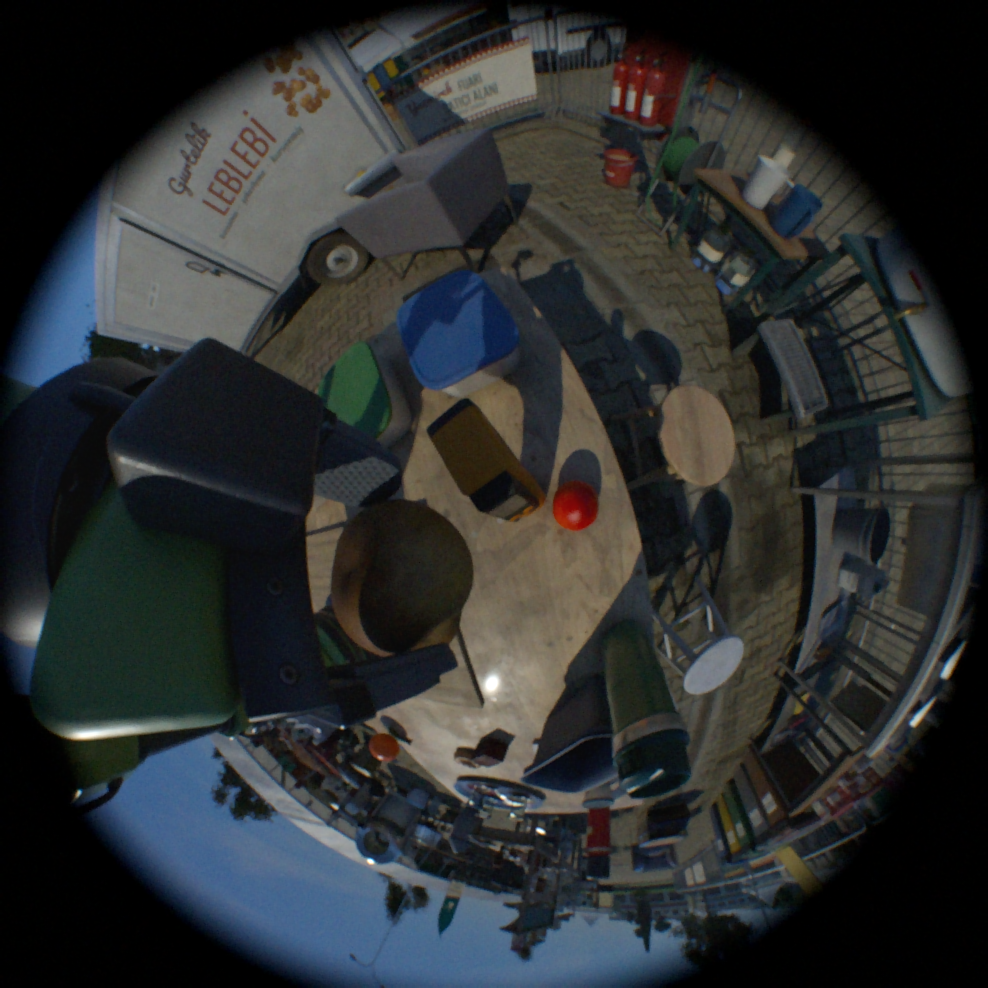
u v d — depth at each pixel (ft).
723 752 2.226
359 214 1.430
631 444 2.963
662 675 0.540
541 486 0.979
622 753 0.340
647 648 0.691
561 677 1.043
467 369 0.777
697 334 2.195
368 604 0.260
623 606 0.920
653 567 3.027
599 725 0.604
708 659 1.565
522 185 2.278
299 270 2.763
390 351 1.120
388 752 1.358
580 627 0.990
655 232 1.794
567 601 0.998
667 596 2.972
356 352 0.930
